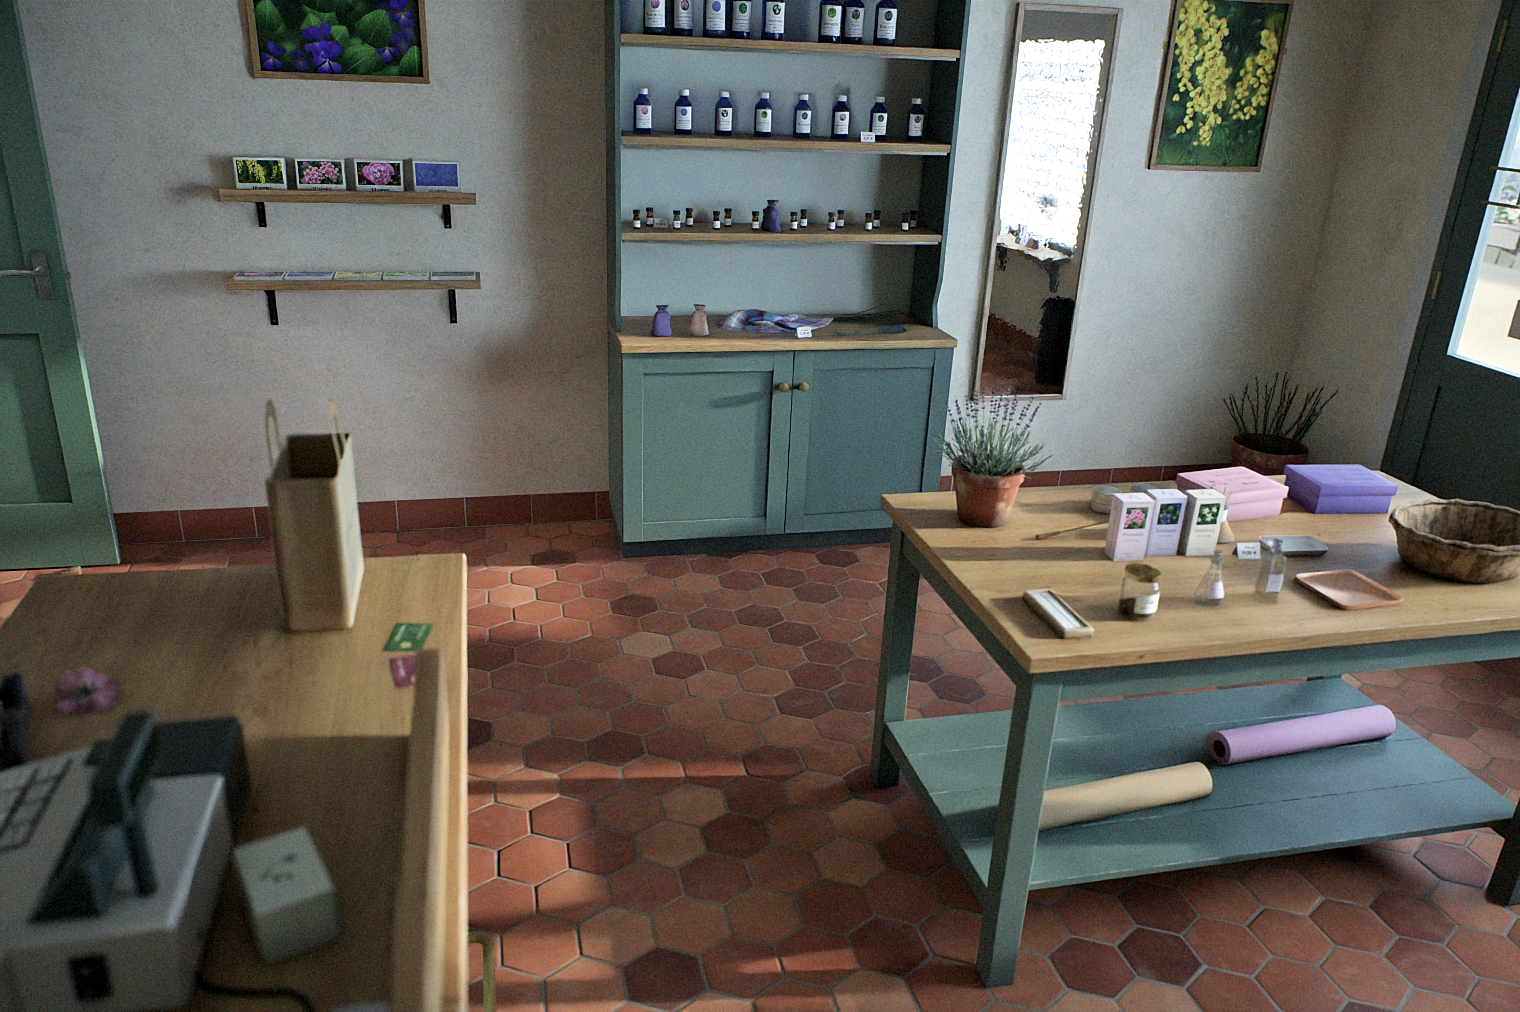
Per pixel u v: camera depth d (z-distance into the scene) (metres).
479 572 4.012
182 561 3.998
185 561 3.996
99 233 3.711
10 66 3.324
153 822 1.106
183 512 4.109
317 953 1.091
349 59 3.685
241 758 1.277
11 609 3.617
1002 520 2.535
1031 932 2.460
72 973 0.975
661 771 2.952
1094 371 4.766
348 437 1.763
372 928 1.124
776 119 4.057
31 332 3.602
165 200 3.719
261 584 1.814
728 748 3.062
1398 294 4.393
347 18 3.640
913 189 4.270
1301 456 4.683
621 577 4.024
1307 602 2.242
